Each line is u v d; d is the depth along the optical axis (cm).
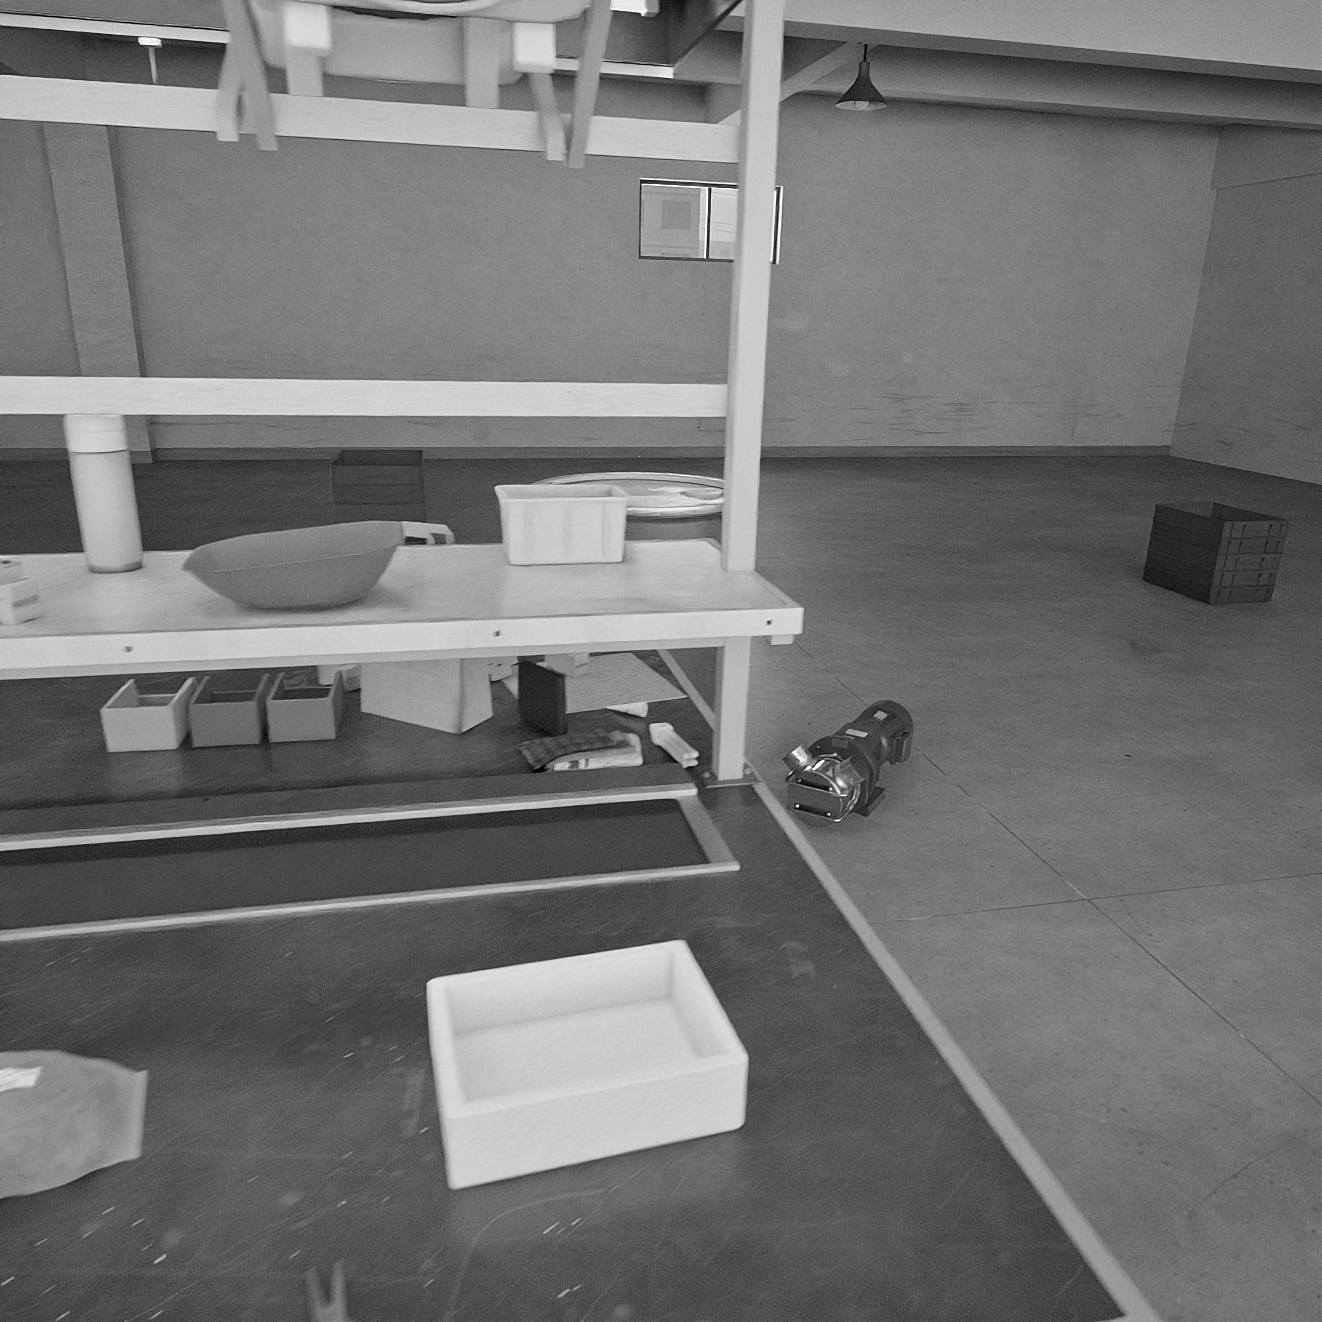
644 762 167.6
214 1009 106.1
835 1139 91.3
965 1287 77.5
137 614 122.0
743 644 154.4
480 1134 83.9
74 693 190.8
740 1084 90.5
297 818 144.1
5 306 933.0
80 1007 105.8
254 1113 92.5
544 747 169.4
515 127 128.9
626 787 155.7
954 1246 81.0
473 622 122.5
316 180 955.8
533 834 143.4
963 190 1092.1
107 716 164.3
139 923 119.6
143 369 965.9
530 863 135.8
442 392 137.1
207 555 129.6
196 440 1004.1
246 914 122.2
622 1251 79.8
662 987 106.5
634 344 1067.5
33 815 142.6
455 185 982.9
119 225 912.2
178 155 925.4
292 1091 95.2
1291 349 1066.9
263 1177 85.7
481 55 134.7
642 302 1055.8
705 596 136.4
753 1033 104.6
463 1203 83.7
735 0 145.7
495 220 1000.5
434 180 977.5
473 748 171.2
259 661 139.2
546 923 122.5
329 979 111.3
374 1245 79.8
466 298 1017.2
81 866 132.3
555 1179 86.3
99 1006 106.1
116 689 193.3
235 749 168.5
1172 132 1122.4
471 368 1039.3
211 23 168.3
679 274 1055.0
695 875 134.0
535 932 120.7
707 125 133.8
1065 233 1132.1
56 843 137.1
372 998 108.4
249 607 126.0
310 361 1004.1
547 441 1079.5
